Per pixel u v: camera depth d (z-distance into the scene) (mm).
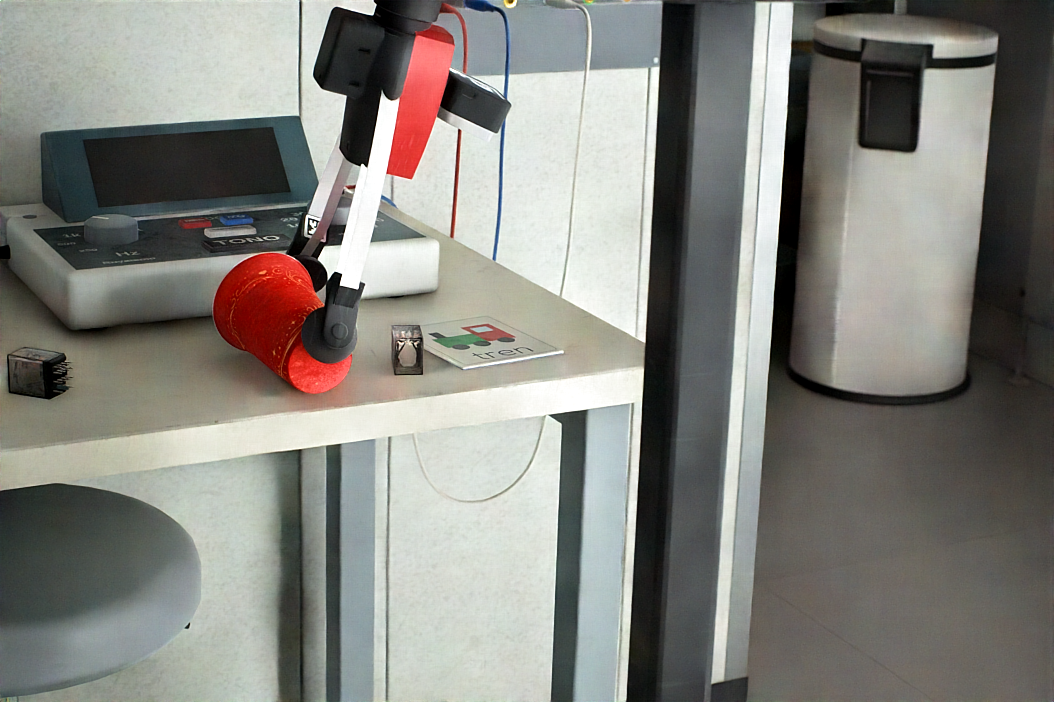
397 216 1919
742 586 2419
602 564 1577
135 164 1680
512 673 2295
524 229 2136
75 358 1462
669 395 1038
